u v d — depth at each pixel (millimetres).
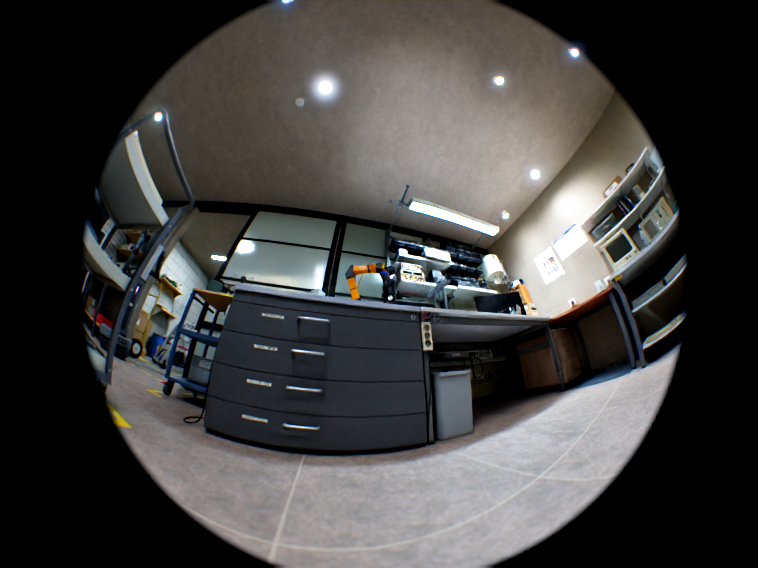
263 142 1464
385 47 804
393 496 279
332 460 486
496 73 871
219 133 1216
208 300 1094
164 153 1070
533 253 2115
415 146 1654
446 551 80
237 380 563
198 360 824
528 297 2065
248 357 627
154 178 1272
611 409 295
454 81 1035
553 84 729
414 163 1828
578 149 1234
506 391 1610
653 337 348
